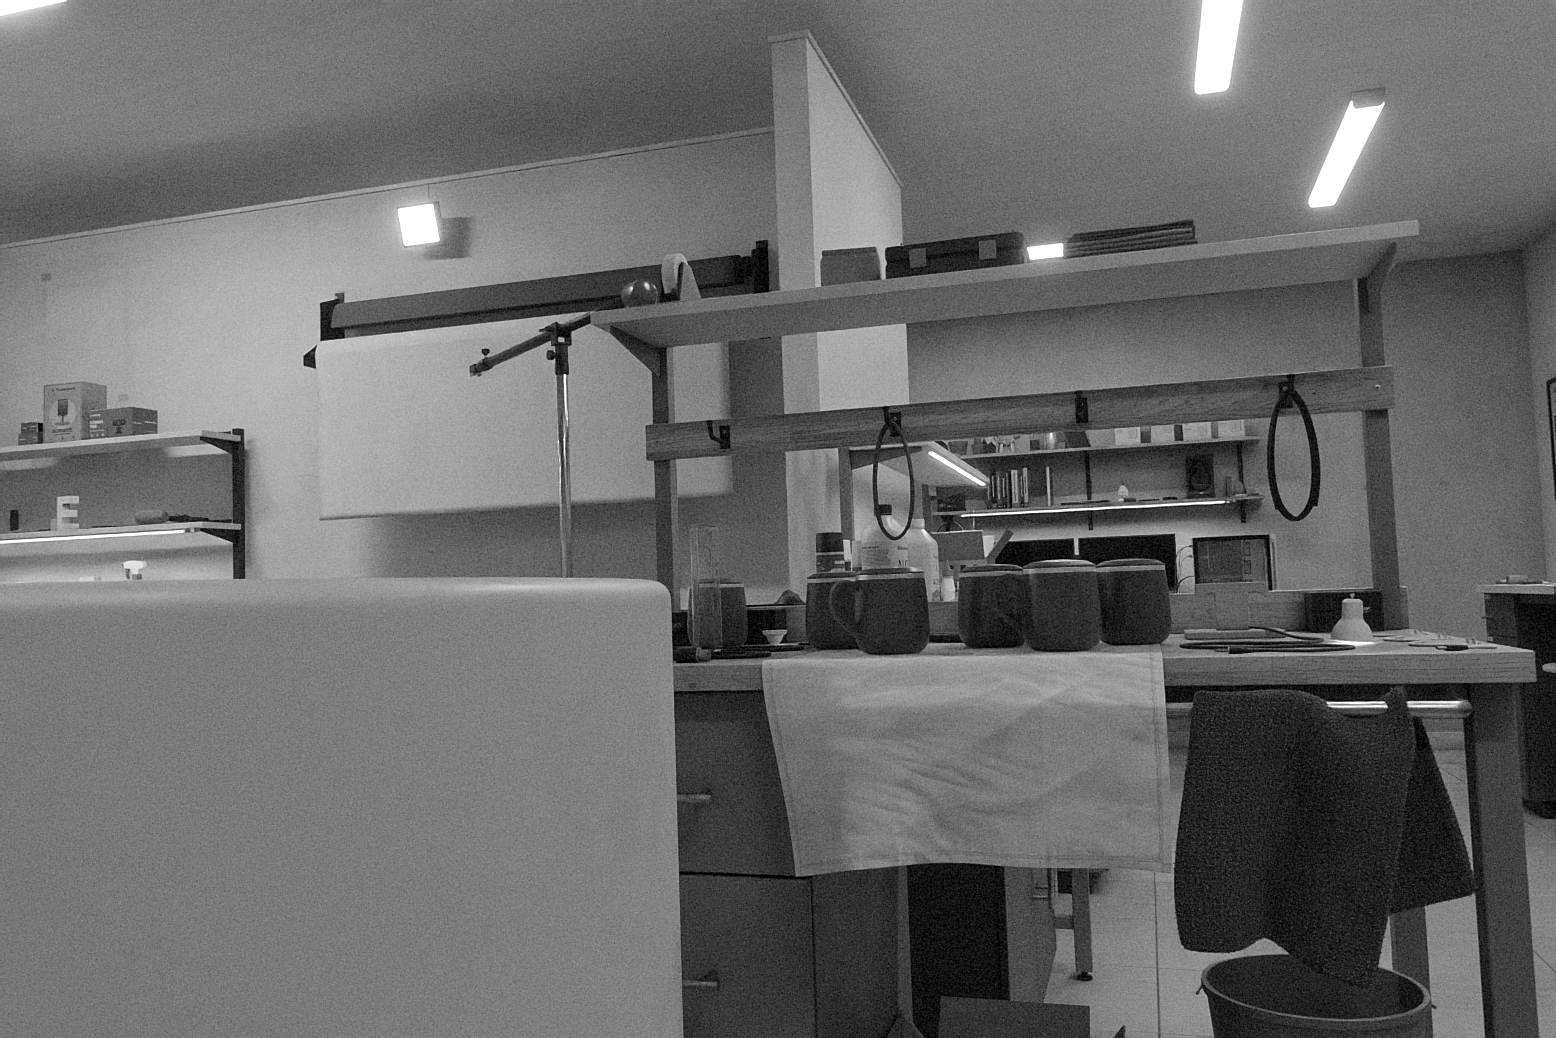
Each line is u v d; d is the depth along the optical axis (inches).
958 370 293.30
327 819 4.22
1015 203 215.91
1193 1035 100.38
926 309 71.50
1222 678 48.55
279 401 173.36
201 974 3.86
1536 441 256.15
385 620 4.47
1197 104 173.87
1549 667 165.46
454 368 155.90
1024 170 198.96
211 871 3.90
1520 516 256.36
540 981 5.09
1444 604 259.78
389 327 168.52
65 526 172.13
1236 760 45.71
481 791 4.82
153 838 3.78
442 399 156.32
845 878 60.58
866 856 48.88
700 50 151.32
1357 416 266.65
